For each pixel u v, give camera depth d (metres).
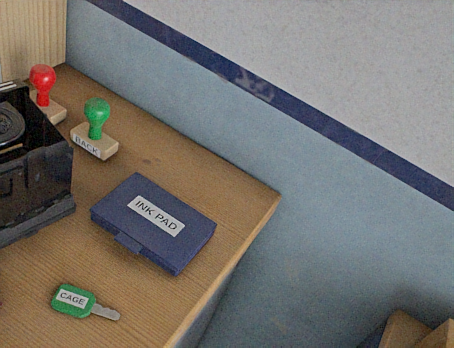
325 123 0.492
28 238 0.435
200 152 0.585
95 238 0.456
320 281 0.630
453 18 0.378
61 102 0.578
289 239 0.616
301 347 0.736
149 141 0.573
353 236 0.559
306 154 0.527
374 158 0.486
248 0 0.459
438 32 0.389
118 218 0.455
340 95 0.466
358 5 0.410
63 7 0.575
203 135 0.589
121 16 0.548
